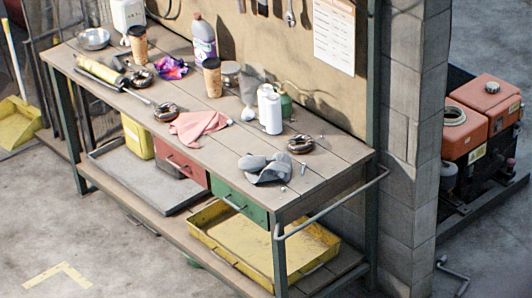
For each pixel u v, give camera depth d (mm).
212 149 4139
